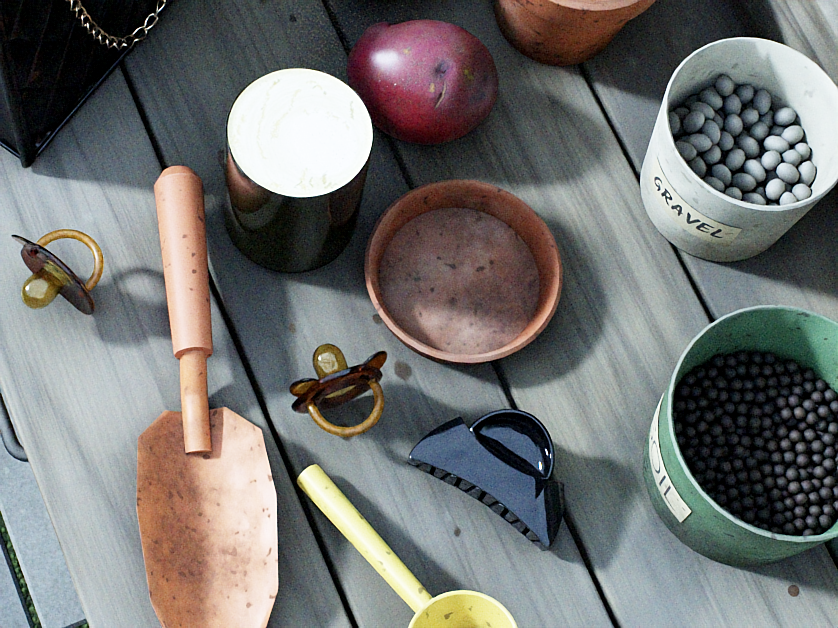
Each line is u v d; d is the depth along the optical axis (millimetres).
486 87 988
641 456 968
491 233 1005
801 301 1016
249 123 903
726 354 951
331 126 907
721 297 1011
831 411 943
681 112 1000
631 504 956
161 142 1012
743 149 999
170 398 951
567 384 979
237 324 973
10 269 970
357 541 908
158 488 912
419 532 938
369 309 985
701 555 949
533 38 1029
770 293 1016
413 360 976
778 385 948
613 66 1064
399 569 896
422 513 942
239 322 973
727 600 941
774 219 949
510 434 933
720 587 943
